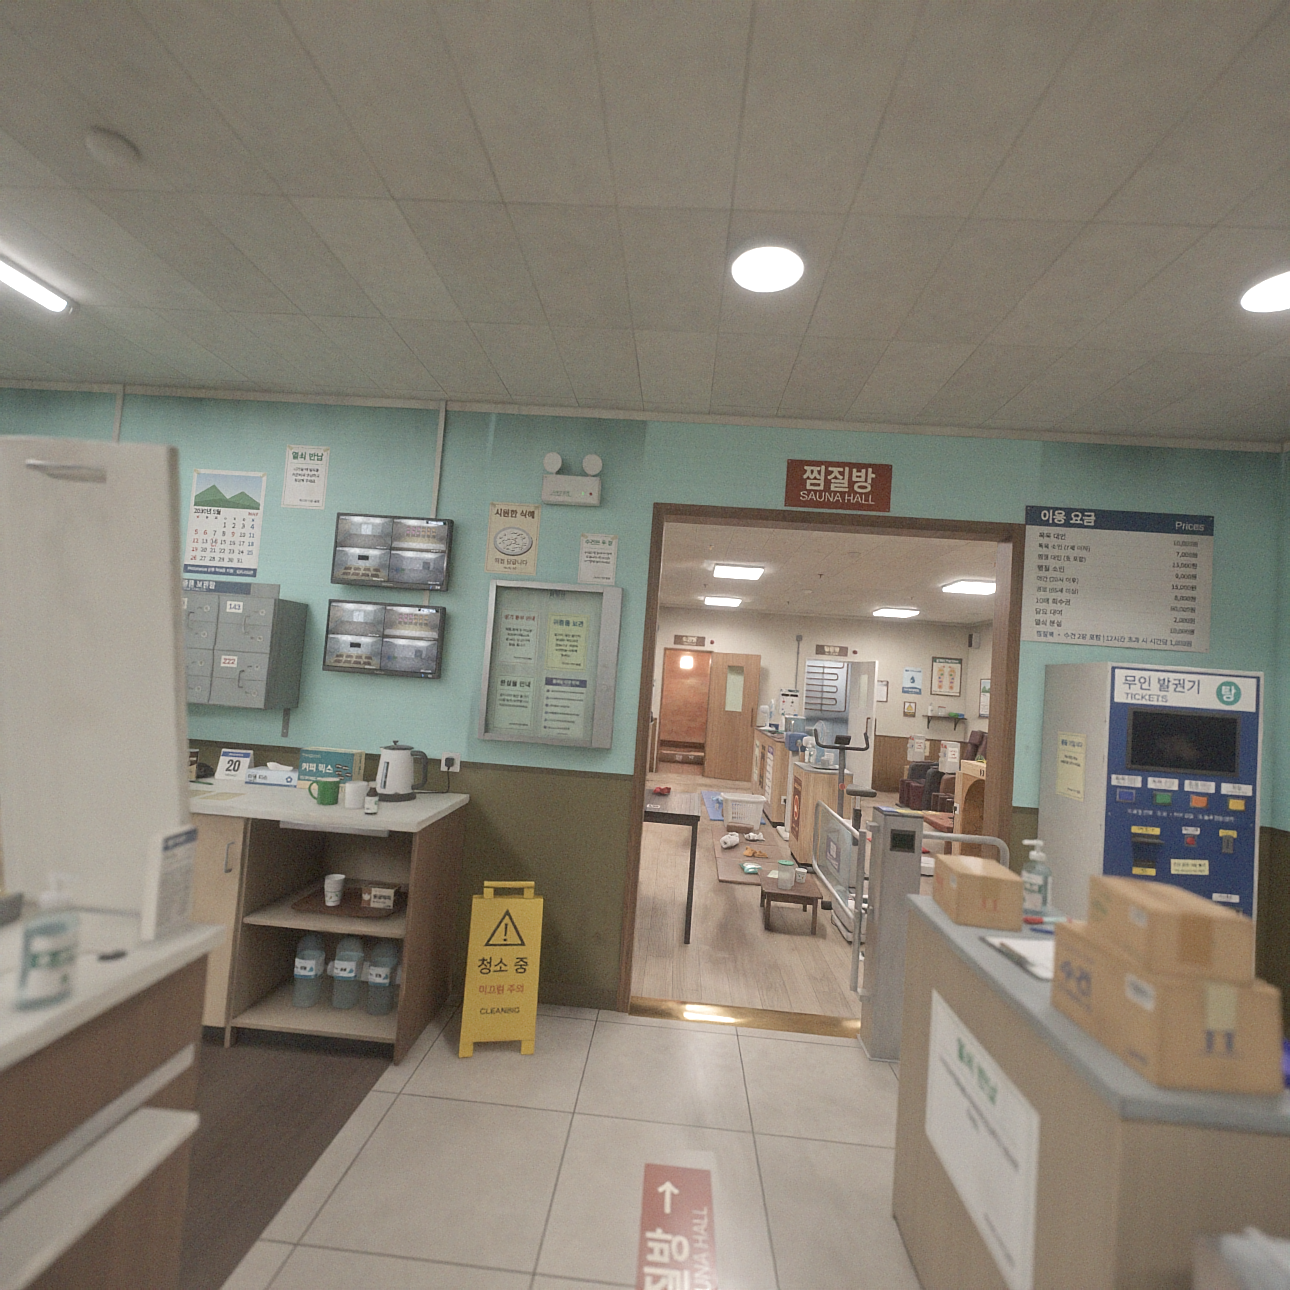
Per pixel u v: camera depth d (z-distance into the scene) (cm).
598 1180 191.5
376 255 200.4
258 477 309.8
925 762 866.9
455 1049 251.5
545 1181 189.6
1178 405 258.7
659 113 142.8
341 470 307.9
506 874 294.7
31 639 132.9
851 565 629.0
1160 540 286.1
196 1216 169.5
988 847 291.0
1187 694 242.9
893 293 200.4
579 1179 191.3
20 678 134.2
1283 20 114.7
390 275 210.2
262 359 277.6
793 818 574.9
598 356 253.5
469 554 302.8
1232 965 103.2
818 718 1284.7
